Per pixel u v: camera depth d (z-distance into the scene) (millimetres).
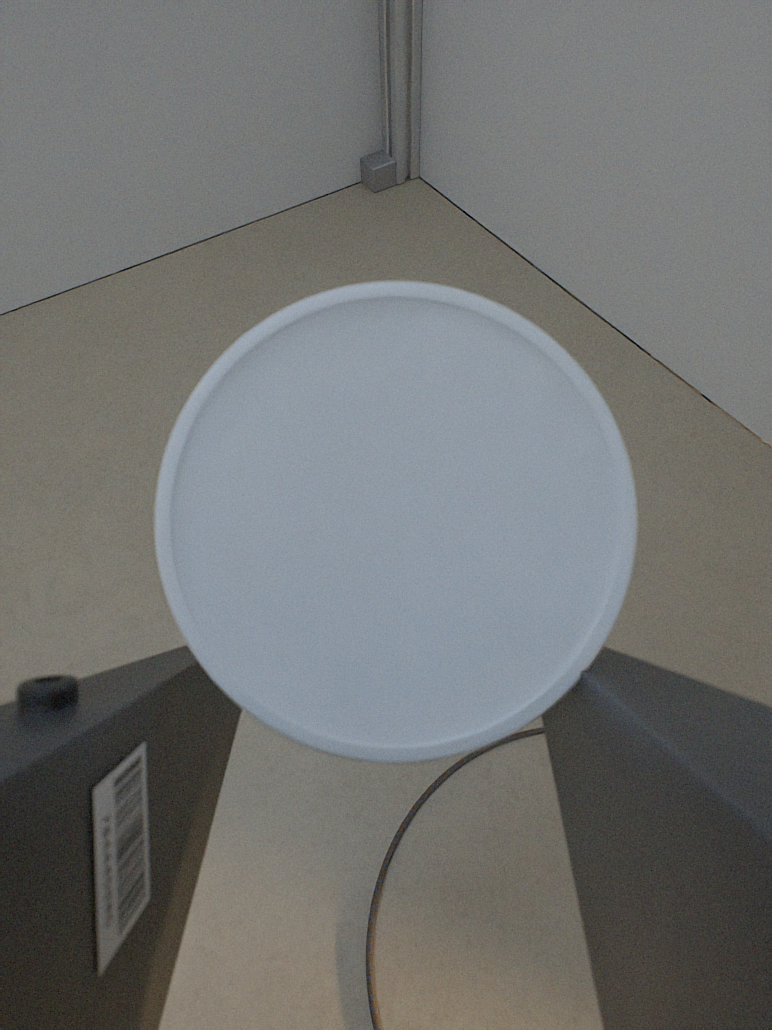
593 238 543
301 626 81
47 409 526
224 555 81
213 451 82
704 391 521
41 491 480
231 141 600
